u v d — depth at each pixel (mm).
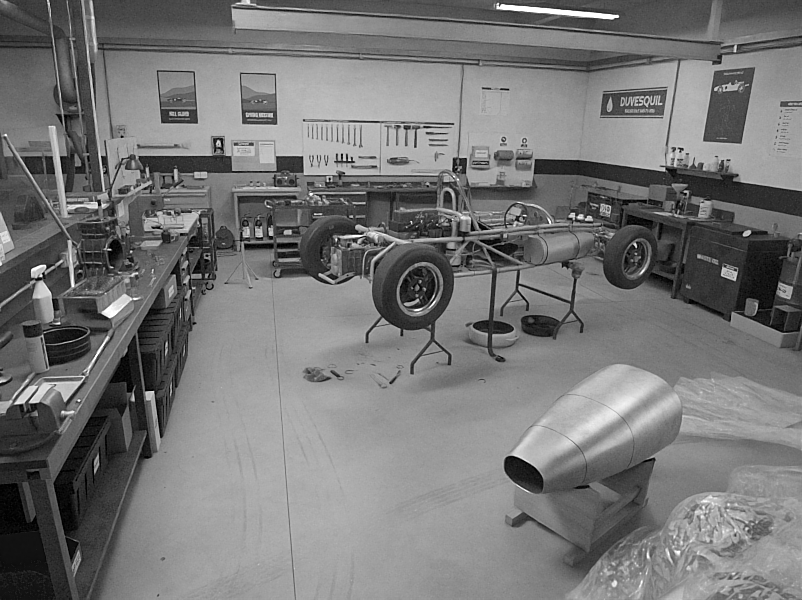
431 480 3007
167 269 3791
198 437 3351
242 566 2382
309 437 3389
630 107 7858
